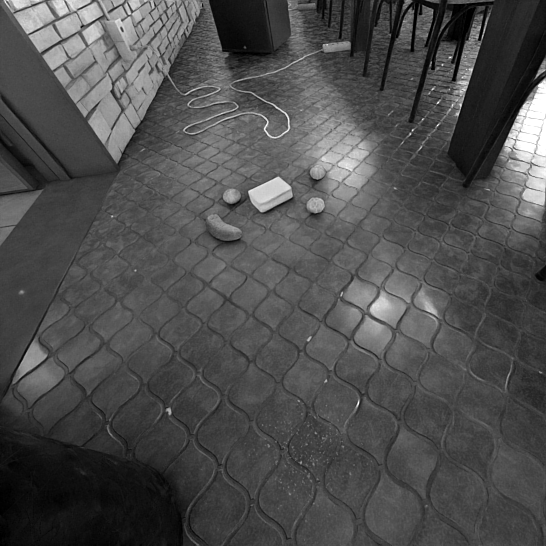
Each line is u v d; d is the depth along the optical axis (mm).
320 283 765
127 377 620
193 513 472
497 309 698
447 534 447
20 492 235
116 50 1323
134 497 372
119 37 1282
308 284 764
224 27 2027
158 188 1070
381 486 487
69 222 955
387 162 1136
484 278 758
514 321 676
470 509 464
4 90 885
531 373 598
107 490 332
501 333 658
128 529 333
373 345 649
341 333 671
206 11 3314
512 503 469
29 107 931
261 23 1962
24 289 779
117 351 659
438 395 578
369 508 469
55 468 285
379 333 667
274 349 650
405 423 548
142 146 1284
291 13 3089
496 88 835
